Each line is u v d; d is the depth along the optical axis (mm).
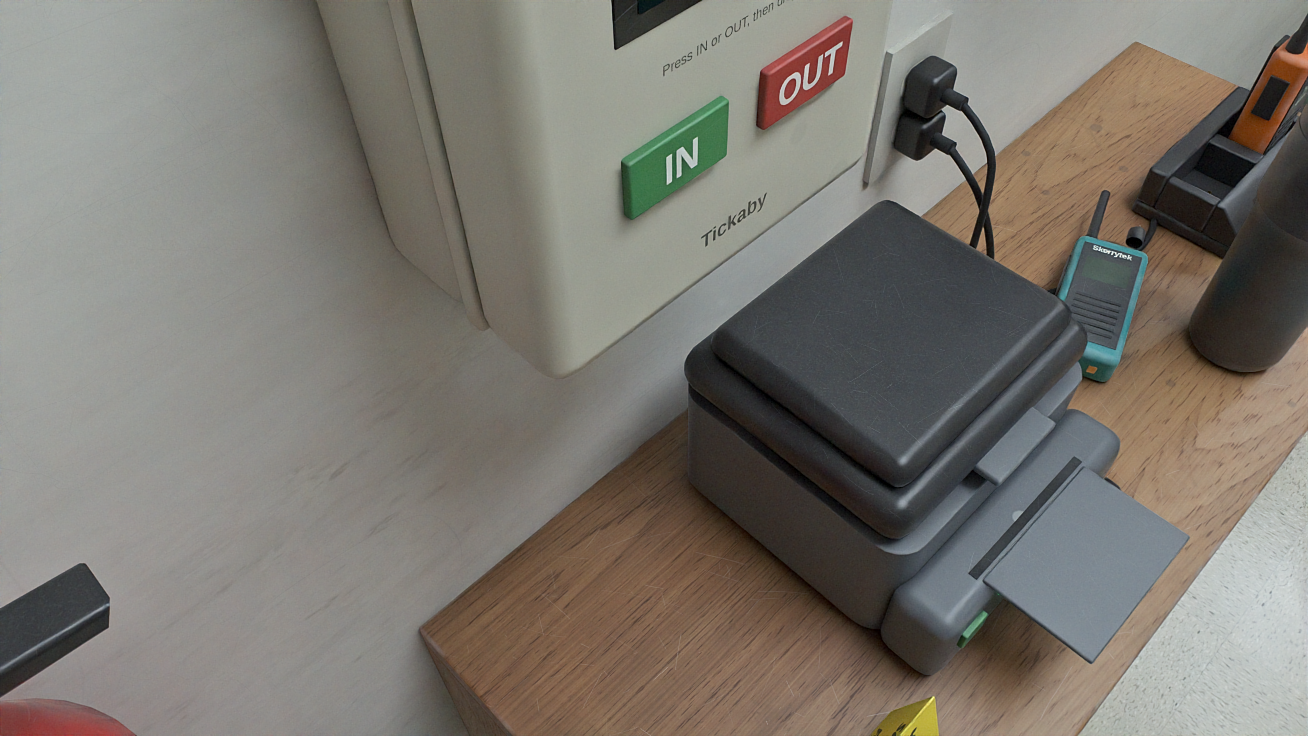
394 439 533
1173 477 722
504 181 320
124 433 404
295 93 373
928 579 593
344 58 358
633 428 728
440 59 304
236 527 483
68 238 342
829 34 383
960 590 588
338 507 531
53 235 337
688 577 678
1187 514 703
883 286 618
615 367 659
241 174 376
